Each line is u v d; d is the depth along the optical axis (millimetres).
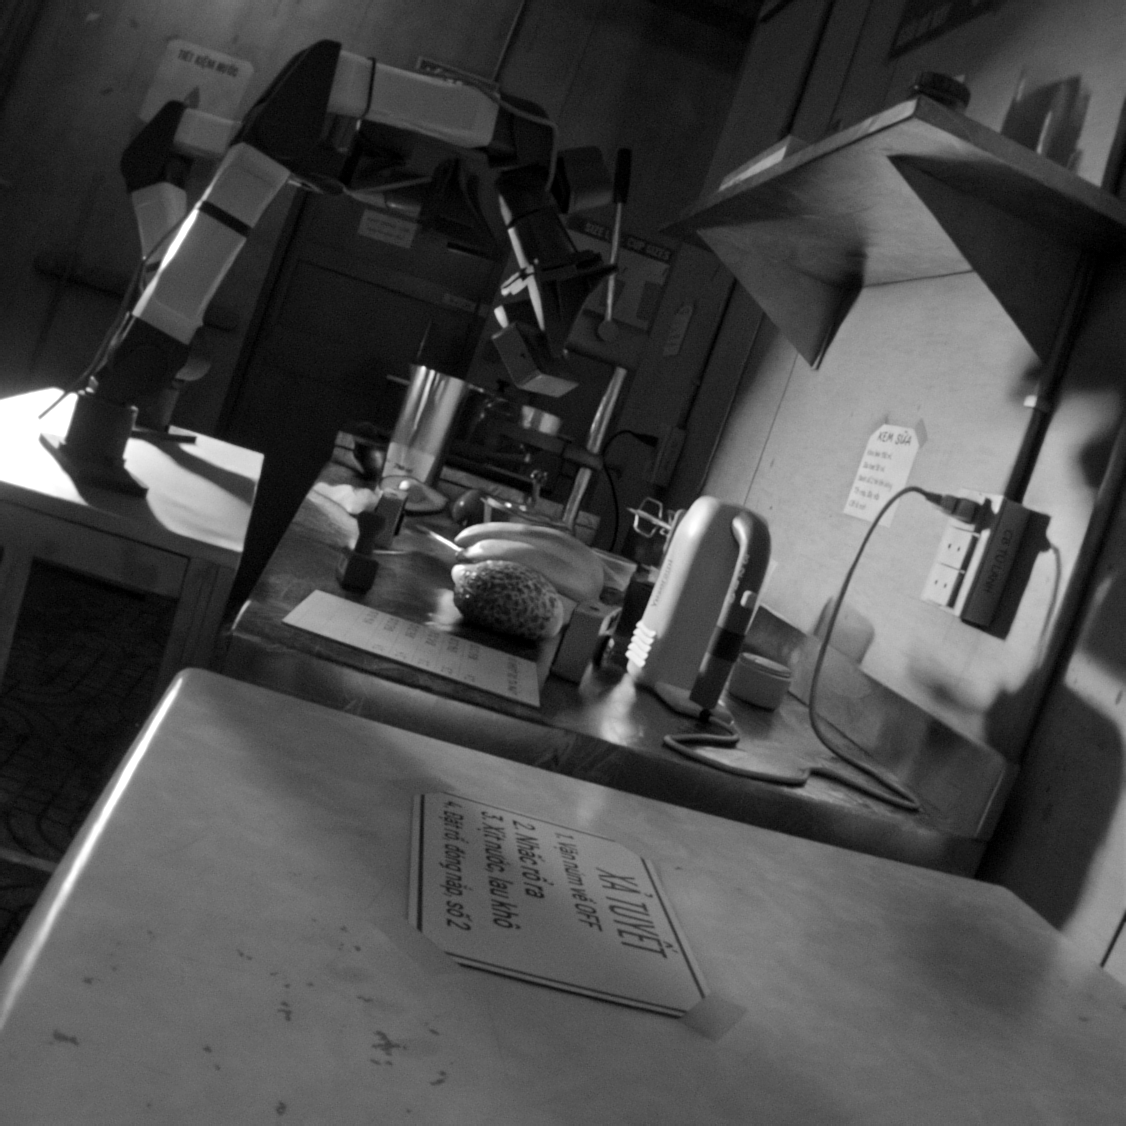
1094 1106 450
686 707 1007
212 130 1405
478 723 810
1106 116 1081
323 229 4257
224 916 388
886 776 1037
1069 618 918
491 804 605
